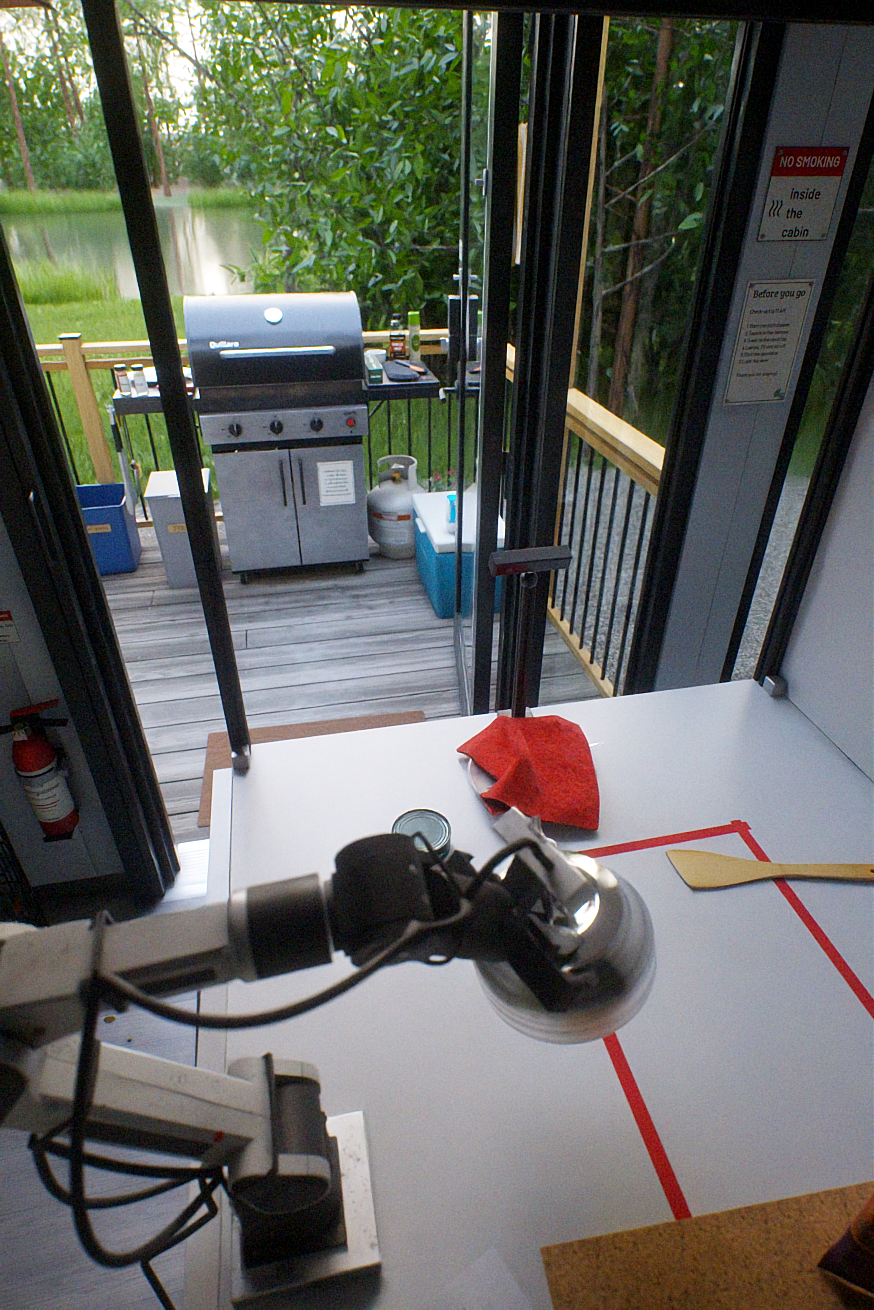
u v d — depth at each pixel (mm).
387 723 2557
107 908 1924
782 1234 677
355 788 1169
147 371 3142
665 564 1790
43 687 1606
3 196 42311
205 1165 618
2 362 1224
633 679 2011
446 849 1041
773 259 1436
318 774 1195
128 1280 1281
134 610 3216
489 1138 748
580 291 2451
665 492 1715
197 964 445
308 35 5298
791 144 1331
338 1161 711
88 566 1508
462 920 463
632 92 4273
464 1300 640
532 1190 710
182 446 947
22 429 1282
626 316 4940
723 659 1985
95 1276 1286
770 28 1239
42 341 9684
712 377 1554
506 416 3297
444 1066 808
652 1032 839
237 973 451
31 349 1279
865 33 1261
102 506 3589
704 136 4231
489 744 1220
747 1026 845
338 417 3008
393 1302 640
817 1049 823
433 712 2616
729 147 1350
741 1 814
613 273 4846
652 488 2032
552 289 1334
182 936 456
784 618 1313
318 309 2943
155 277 835
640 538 2169
